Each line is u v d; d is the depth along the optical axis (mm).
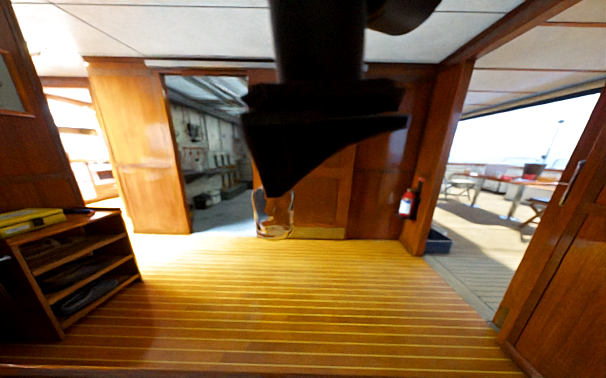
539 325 808
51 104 2838
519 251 1936
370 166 1853
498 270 1606
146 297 1224
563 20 1101
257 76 1578
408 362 880
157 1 979
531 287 838
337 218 1989
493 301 1262
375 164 1846
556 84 2068
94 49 1479
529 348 841
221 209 3054
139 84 1650
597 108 721
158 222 2084
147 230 2108
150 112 1722
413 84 1621
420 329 1047
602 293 639
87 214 1111
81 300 1095
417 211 1786
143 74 1620
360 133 134
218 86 1974
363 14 109
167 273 1463
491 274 1549
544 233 867
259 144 140
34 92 1003
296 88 110
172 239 2010
